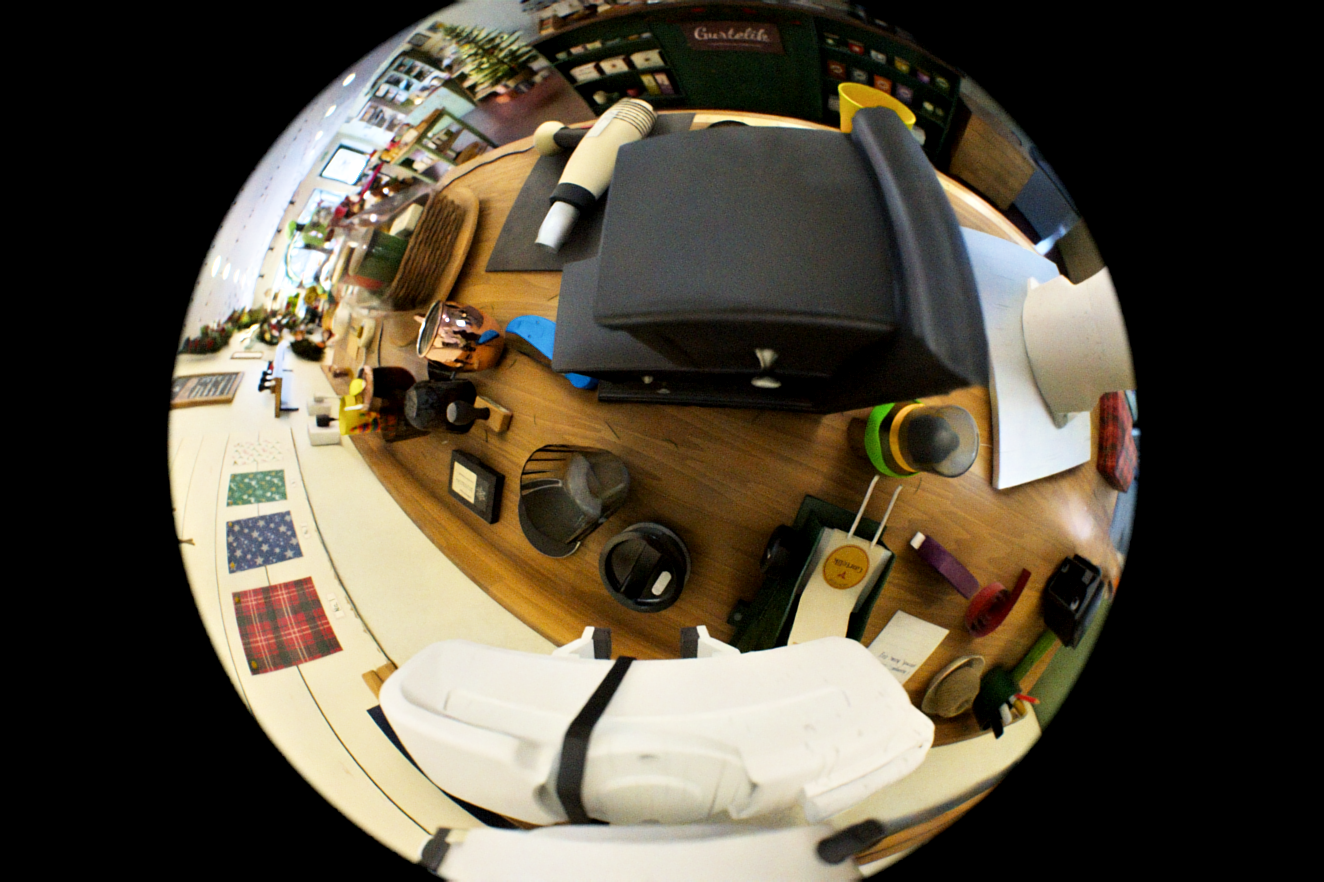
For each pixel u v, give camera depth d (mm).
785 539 232
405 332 432
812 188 69
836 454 258
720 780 50
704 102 1016
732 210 79
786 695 80
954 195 161
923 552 207
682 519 312
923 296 51
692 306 86
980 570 193
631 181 90
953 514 213
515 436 384
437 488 460
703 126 270
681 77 823
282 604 103
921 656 215
